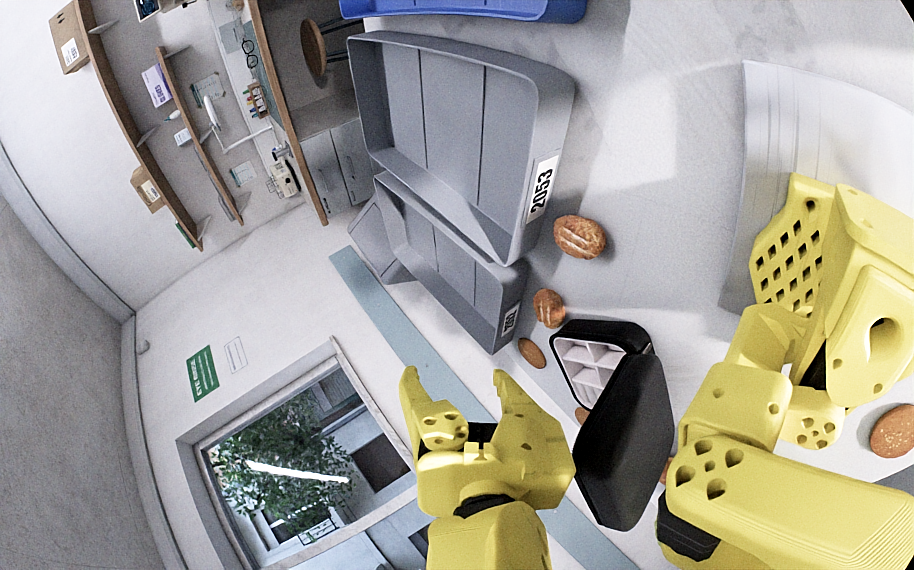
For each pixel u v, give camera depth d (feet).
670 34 0.288
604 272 0.731
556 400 1.340
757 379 0.204
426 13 0.511
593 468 0.424
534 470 0.333
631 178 0.529
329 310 5.057
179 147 4.082
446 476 0.352
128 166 3.471
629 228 0.598
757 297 0.322
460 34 0.634
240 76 3.839
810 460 0.295
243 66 3.744
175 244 5.179
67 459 1.646
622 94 0.436
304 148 4.195
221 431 4.164
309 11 3.799
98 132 2.600
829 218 0.170
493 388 4.193
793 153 0.210
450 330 4.766
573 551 2.721
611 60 0.407
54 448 1.479
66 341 2.758
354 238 4.322
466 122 0.815
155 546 2.298
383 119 1.182
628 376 0.535
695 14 0.230
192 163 4.480
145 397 3.954
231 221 5.906
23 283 1.808
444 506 0.377
